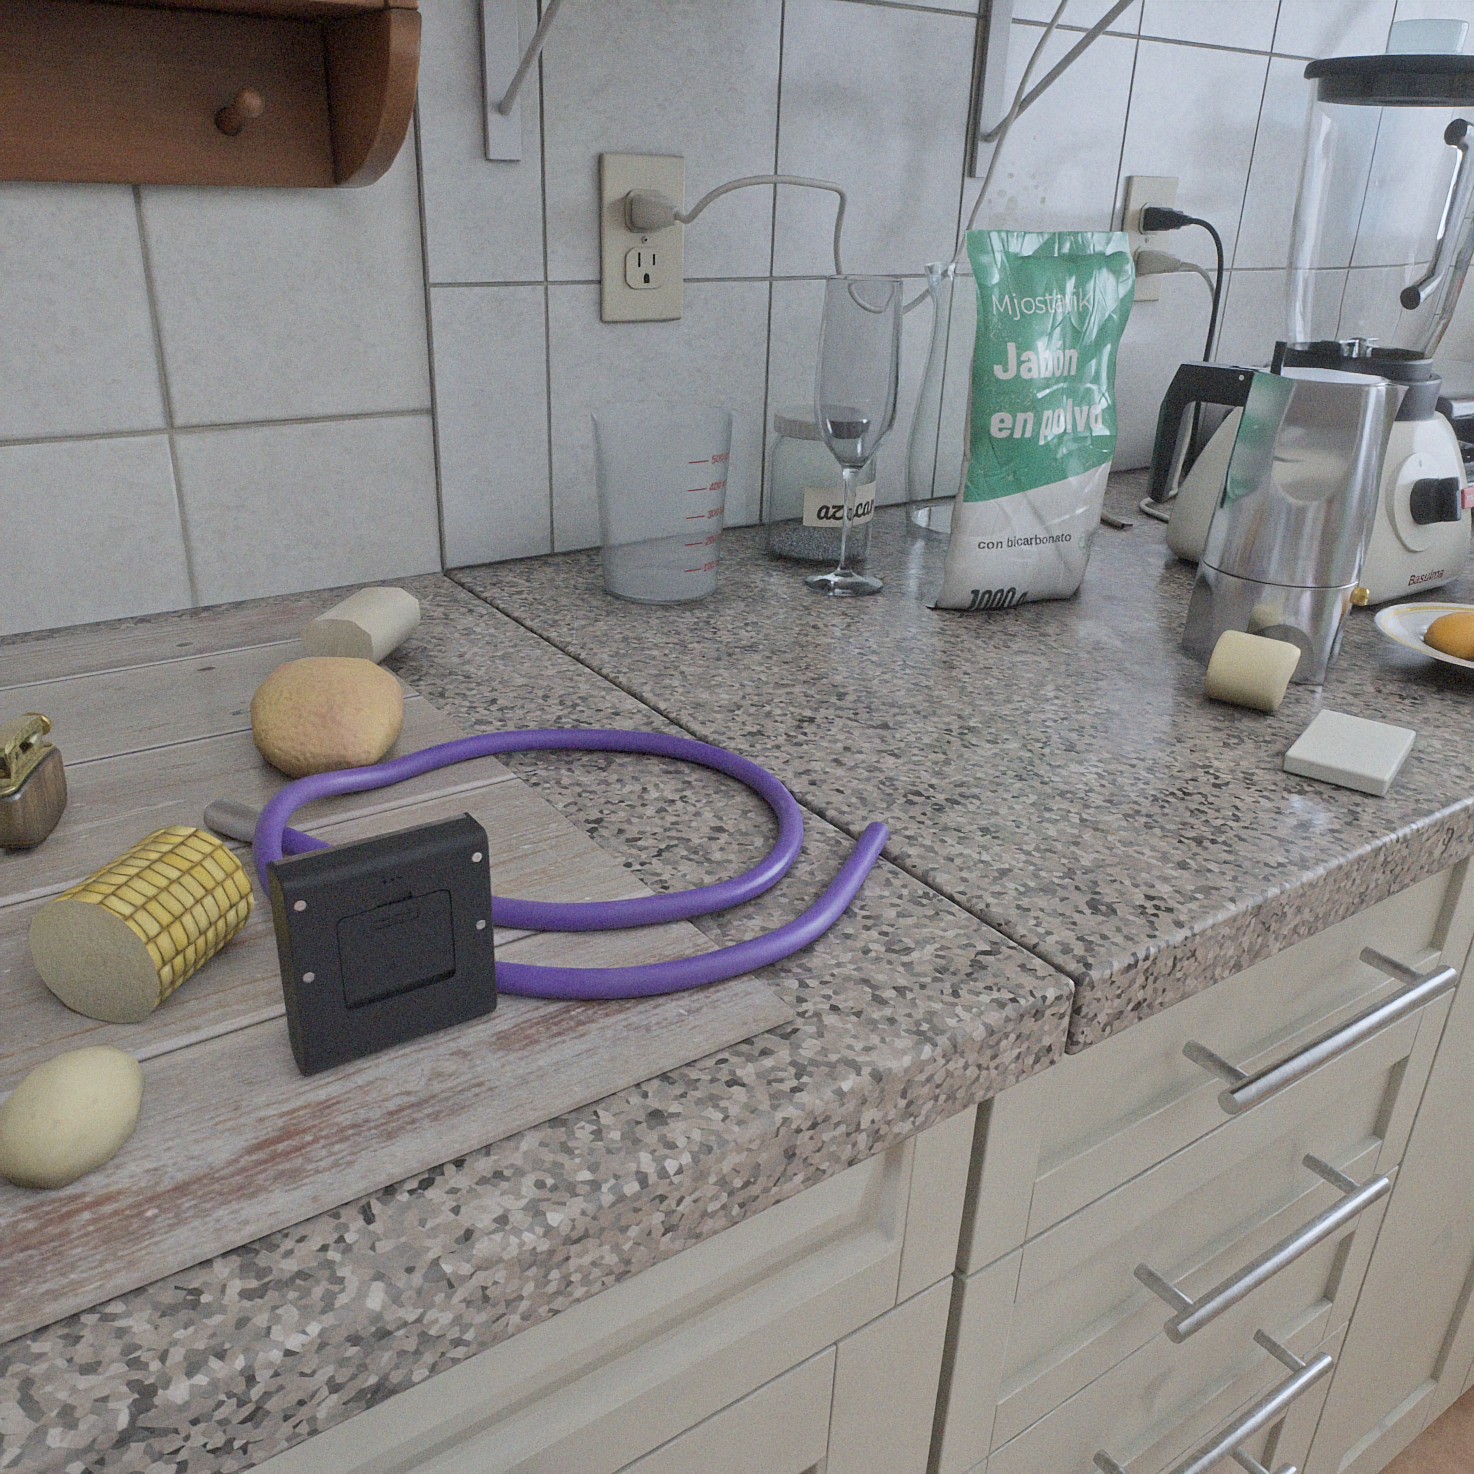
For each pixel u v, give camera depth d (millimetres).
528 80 852
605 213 911
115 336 772
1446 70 815
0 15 672
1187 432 1259
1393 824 619
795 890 543
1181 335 1327
